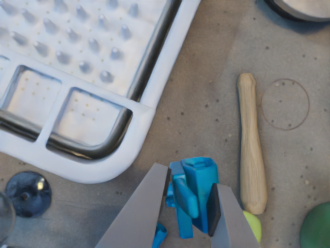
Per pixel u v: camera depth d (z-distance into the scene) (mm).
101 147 374
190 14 371
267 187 449
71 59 394
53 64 394
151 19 402
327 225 387
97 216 437
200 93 445
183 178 163
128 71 400
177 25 371
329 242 364
